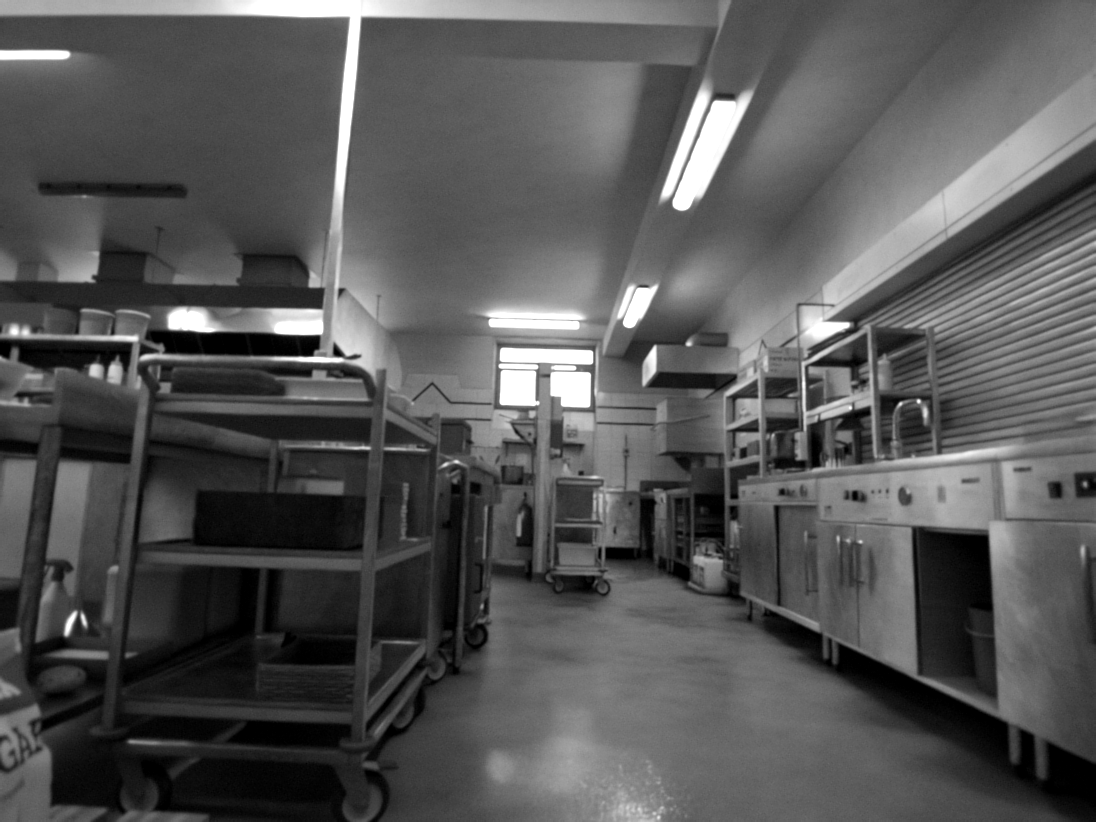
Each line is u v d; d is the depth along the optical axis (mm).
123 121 4271
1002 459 1767
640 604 4668
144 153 4681
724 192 5061
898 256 3319
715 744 1924
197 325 5463
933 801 1553
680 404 7103
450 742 1883
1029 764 1787
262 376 1508
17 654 857
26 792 771
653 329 9075
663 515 7006
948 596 2142
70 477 3279
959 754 1864
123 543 1380
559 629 3653
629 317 7349
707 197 5154
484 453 9430
